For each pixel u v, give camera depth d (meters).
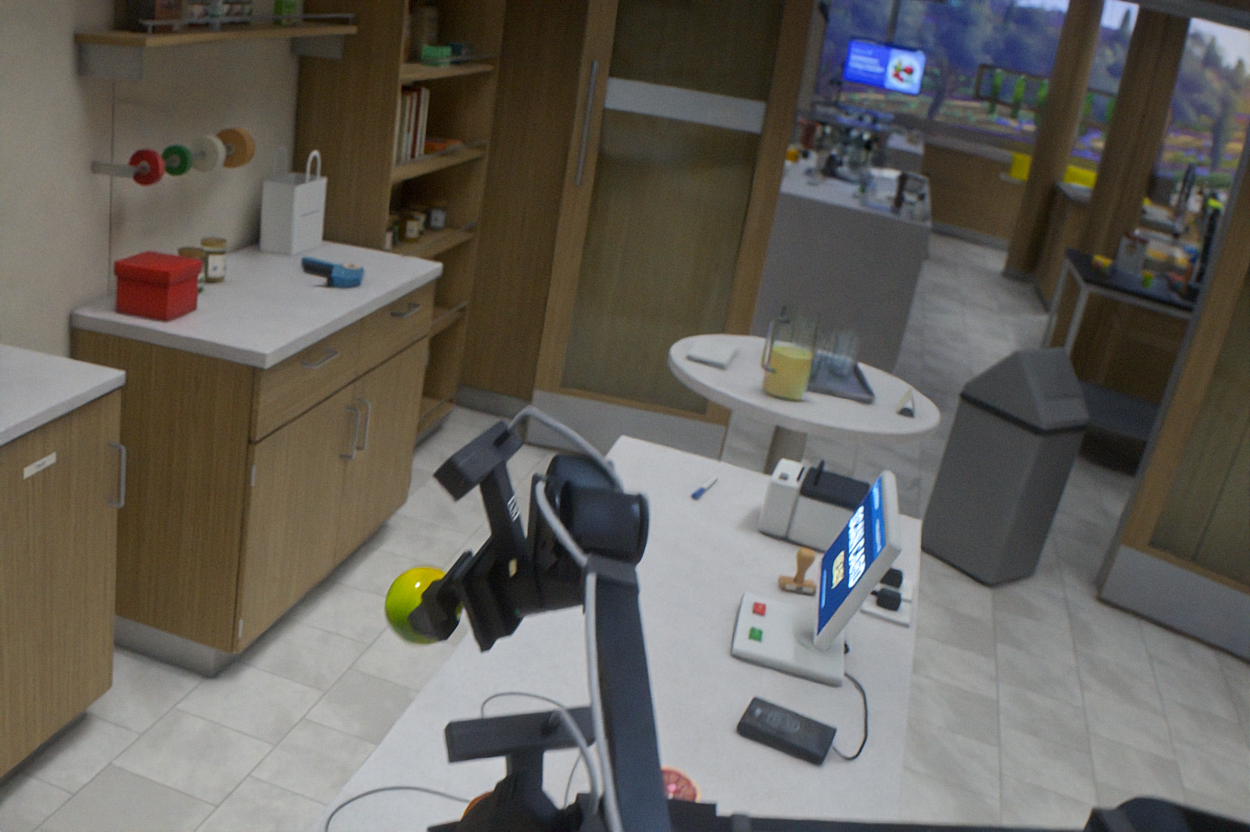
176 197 3.375
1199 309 3.510
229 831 2.872
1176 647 3.753
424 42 4.220
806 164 6.865
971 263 9.521
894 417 2.764
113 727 3.215
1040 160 8.598
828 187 6.094
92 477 2.774
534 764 0.996
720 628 1.832
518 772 0.960
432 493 4.521
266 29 3.126
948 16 9.936
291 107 3.772
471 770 1.513
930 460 5.156
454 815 1.438
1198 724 3.325
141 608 3.433
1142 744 3.224
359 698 3.352
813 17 10.682
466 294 4.773
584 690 1.672
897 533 1.547
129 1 2.788
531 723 0.995
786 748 1.546
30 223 2.872
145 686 3.380
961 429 4.041
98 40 2.734
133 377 3.112
